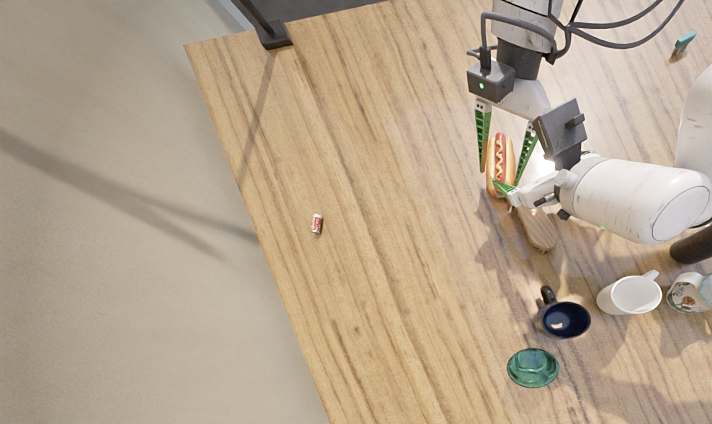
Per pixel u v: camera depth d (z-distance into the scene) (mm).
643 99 488
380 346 460
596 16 496
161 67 473
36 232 264
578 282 469
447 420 455
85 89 351
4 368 219
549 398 458
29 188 271
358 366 458
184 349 338
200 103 523
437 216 473
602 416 457
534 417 456
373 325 462
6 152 266
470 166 479
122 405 271
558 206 476
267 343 450
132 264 324
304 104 482
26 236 257
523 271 469
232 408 362
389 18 492
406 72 487
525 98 313
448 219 473
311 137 479
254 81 483
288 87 483
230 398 365
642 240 206
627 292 451
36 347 237
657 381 461
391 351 460
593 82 489
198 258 400
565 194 252
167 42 508
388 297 465
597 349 463
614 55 492
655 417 458
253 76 484
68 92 333
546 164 480
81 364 257
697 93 155
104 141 348
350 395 455
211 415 337
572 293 468
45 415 228
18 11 319
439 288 466
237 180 473
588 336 464
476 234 472
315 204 472
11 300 235
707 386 462
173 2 565
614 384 460
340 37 489
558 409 457
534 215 429
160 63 475
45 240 267
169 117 449
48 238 269
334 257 468
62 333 254
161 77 465
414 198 475
